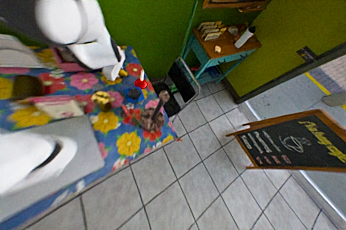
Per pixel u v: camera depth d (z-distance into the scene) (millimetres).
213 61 1261
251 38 1449
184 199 1336
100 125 670
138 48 1126
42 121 609
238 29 1502
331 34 1298
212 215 1374
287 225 1617
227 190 1528
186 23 1141
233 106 2130
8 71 652
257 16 1637
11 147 283
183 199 1333
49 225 1021
